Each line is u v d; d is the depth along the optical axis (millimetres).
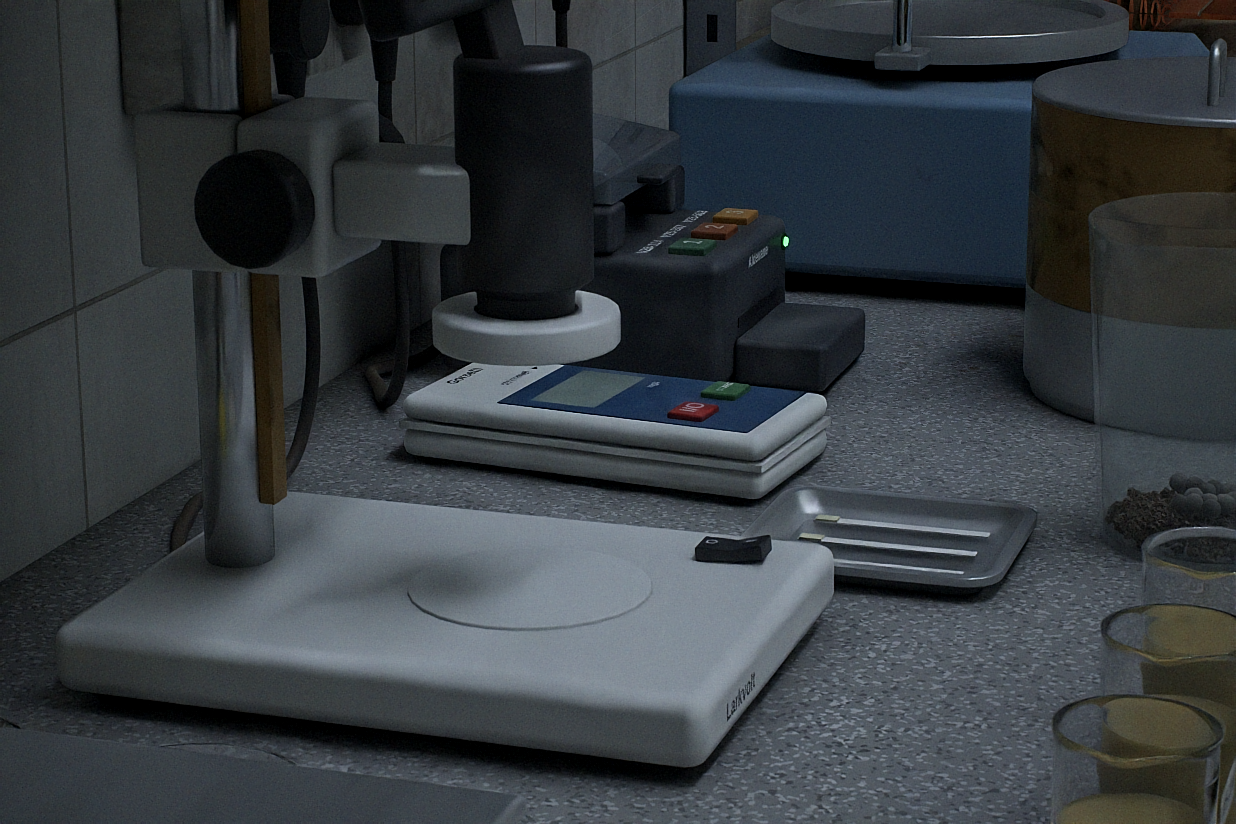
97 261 1317
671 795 1023
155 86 1317
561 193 1068
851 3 1902
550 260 1073
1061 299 1476
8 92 1231
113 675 1092
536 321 1081
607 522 1322
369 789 874
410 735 1078
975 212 1697
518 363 1071
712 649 1067
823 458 1418
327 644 1074
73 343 1302
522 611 1103
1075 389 1477
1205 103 1440
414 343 1639
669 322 1512
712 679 1040
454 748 1065
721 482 1343
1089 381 1468
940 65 1764
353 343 1602
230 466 1147
